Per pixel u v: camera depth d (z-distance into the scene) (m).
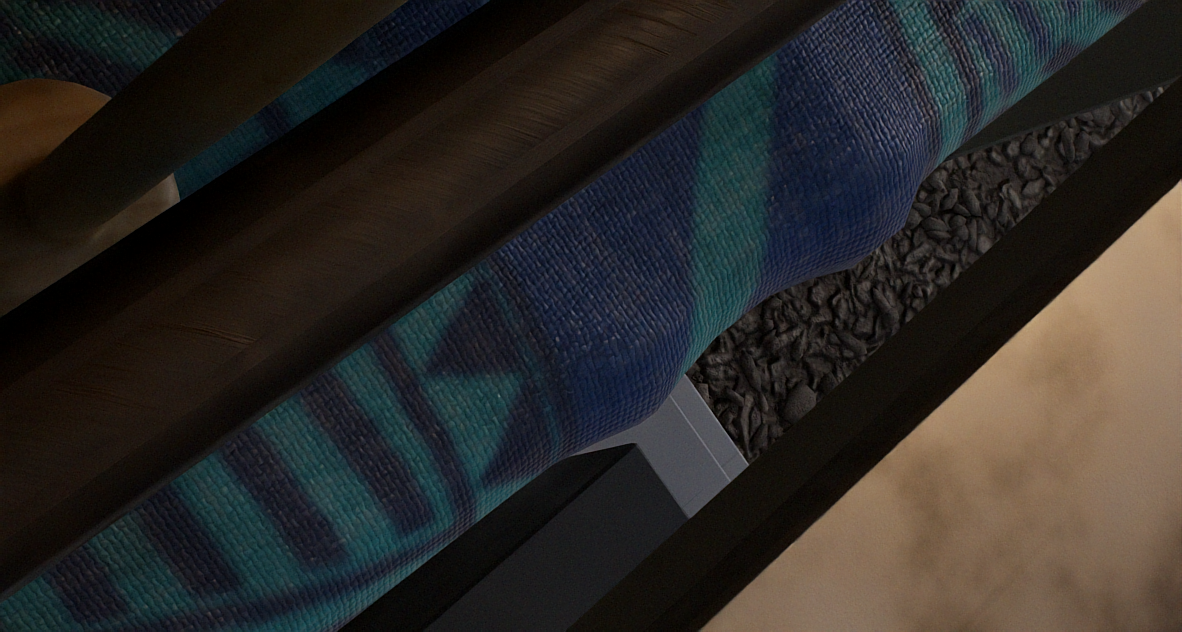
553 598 0.887
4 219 0.189
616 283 0.242
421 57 0.165
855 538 0.397
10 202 0.190
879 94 0.258
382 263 0.157
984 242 1.316
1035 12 0.272
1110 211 0.444
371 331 0.160
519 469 0.238
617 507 0.905
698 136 0.249
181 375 0.150
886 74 0.261
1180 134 0.470
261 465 0.223
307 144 0.159
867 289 1.278
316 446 0.226
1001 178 1.328
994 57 0.269
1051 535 0.414
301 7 0.138
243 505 0.222
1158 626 0.422
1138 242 0.433
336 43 0.141
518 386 0.236
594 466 0.917
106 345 0.148
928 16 0.265
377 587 0.231
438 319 0.232
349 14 0.136
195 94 0.154
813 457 0.429
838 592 0.394
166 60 0.157
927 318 0.465
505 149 0.162
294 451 0.225
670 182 0.247
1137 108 1.379
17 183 0.190
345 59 0.233
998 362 0.415
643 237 0.245
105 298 0.150
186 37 0.155
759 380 1.237
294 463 0.224
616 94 0.167
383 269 0.157
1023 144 1.337
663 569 0.425
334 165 0.157
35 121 0.192
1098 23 0.280
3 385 0.145
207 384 0.151
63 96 0.193
